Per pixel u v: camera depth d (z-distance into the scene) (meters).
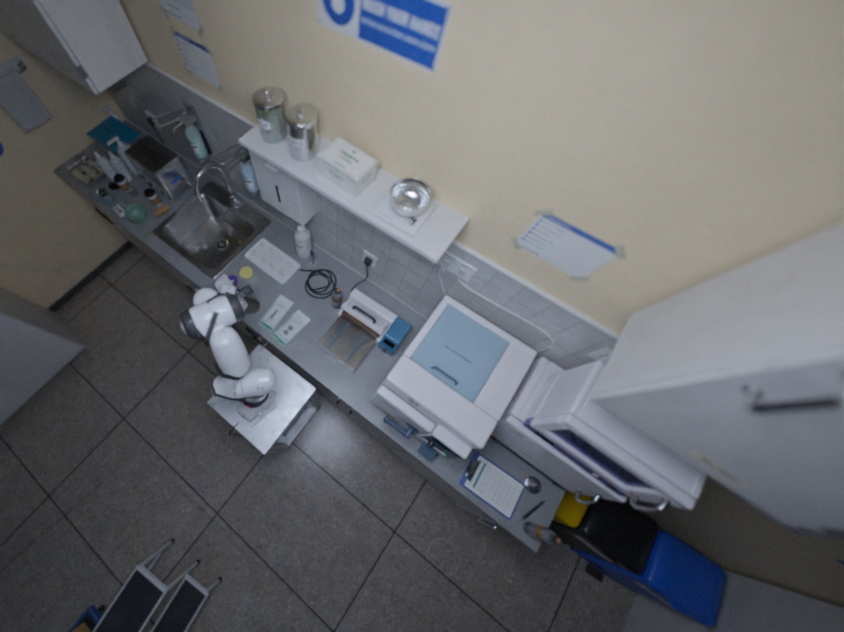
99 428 2.369
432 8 0.669
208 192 2.010
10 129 1.847
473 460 1.413
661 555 1.568
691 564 1.547
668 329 0.723
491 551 2.046
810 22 0.423
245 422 1.534
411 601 1.961
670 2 0.480
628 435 0.912
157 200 1.936
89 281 2.808
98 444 2.328
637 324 0.838
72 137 2.107
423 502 2.153
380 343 1.543
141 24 1.344
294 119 0.994
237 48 1.103
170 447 2.311
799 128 0.492
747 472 0.663
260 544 2.084
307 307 1.711
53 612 1.975
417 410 1.242
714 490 1.264
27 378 2.254
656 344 0.726
